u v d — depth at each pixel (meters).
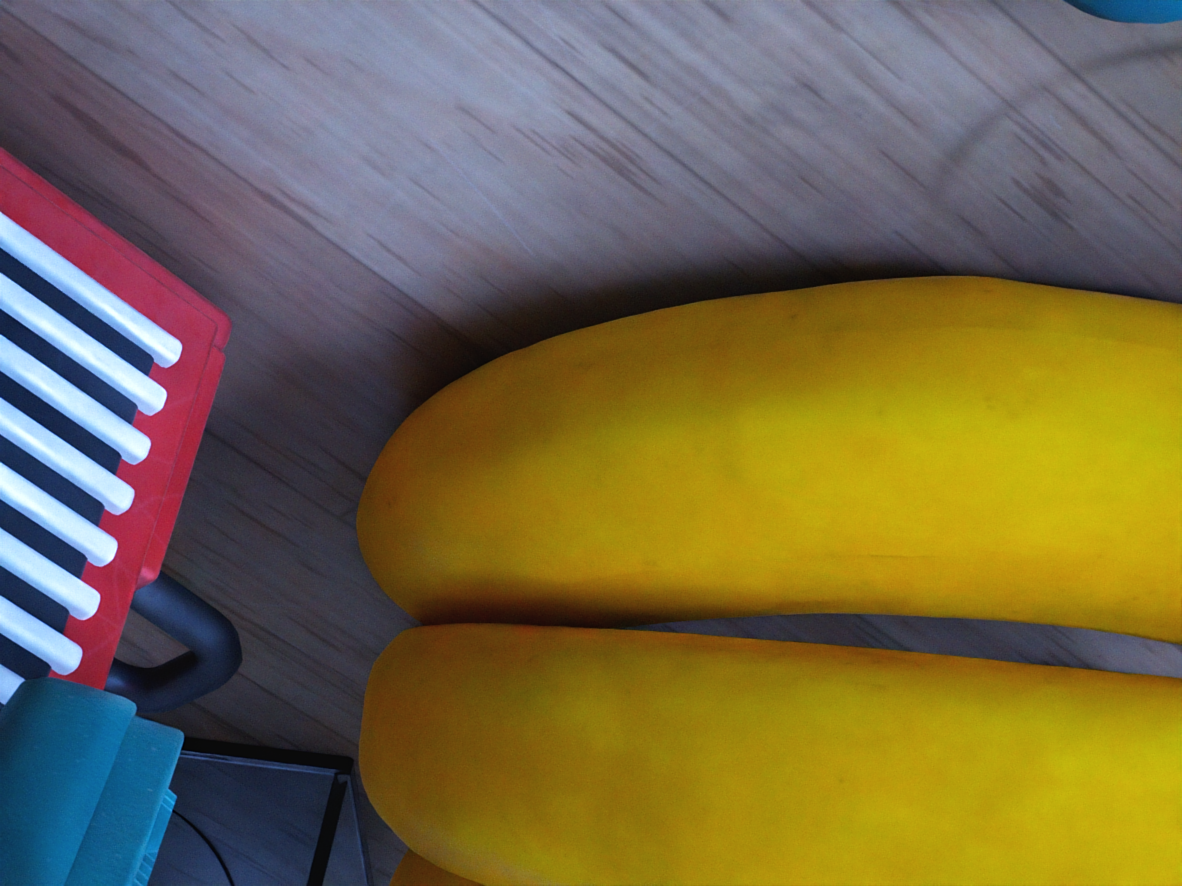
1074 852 0.284
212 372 0.332
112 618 0.305
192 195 0.328
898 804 0.287
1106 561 0.296
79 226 0.323
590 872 0.304
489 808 0.311
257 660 0.403
